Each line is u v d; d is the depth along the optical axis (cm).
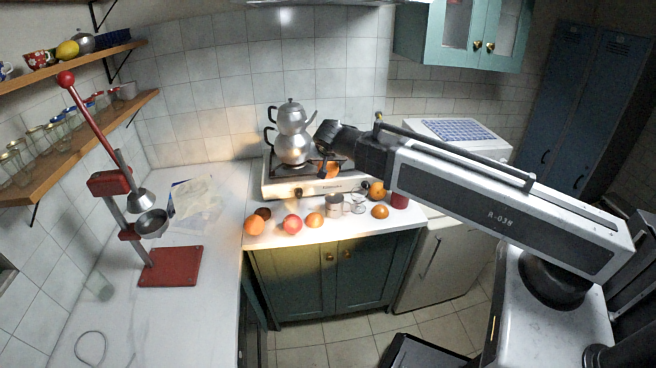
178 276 72.0
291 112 97.0
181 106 112.0
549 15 110.5
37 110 52.2
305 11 98.7
